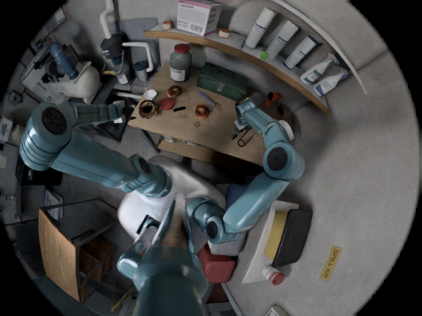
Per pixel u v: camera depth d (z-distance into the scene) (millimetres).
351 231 270
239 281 869
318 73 402
